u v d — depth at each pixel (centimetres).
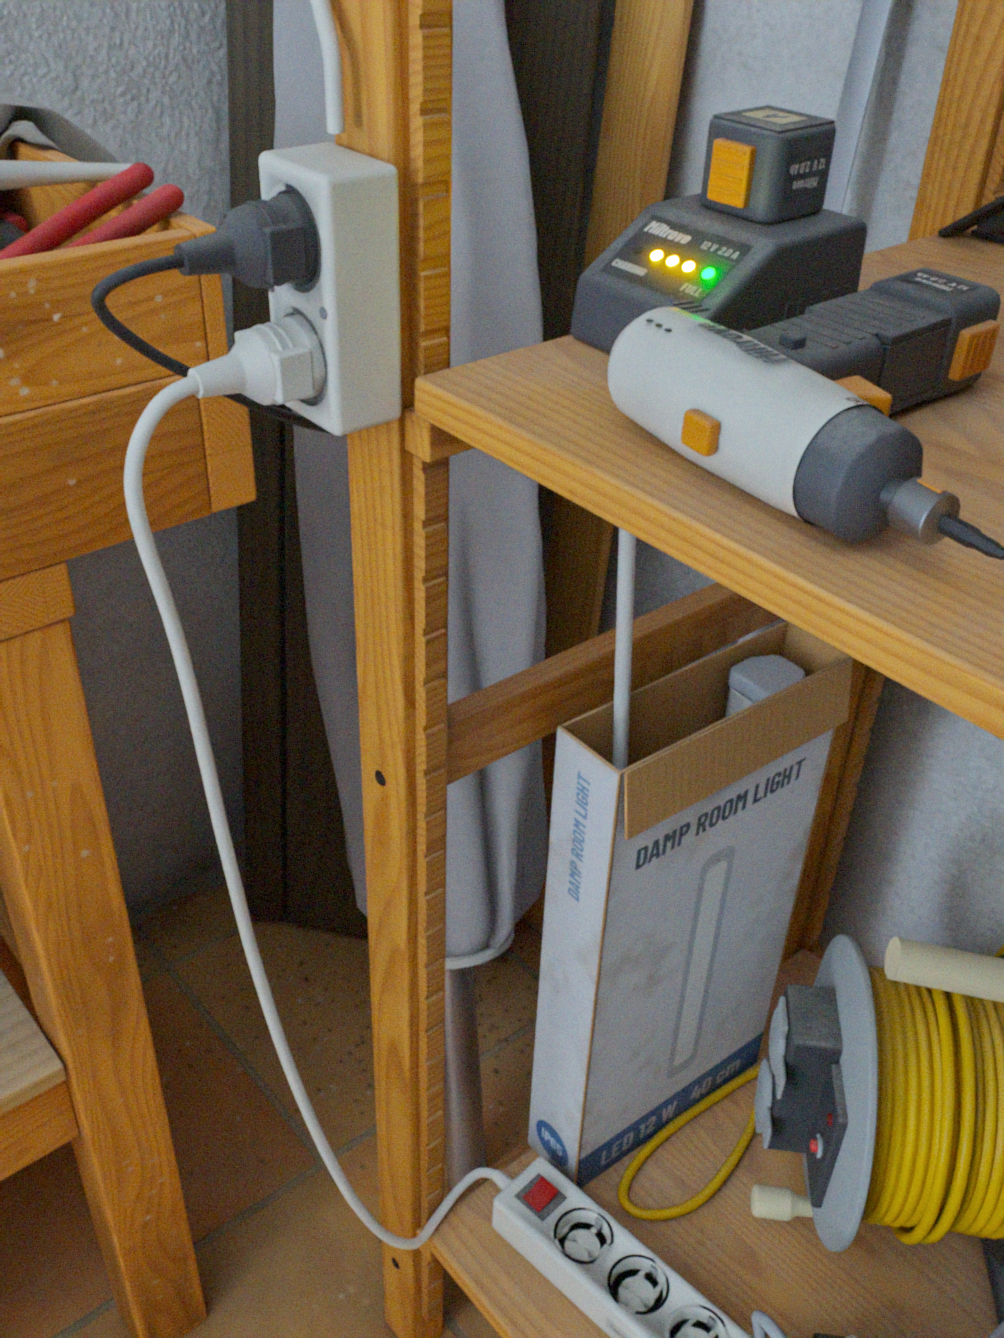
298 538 126.5
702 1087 105.4
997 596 43.1
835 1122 82.8
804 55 94.5
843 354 49.9
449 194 55.3
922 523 41.5
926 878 114.1
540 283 111.0
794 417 44.1
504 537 99.2
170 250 63.3
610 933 83.1
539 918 149.8
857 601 42.5
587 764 77.0
